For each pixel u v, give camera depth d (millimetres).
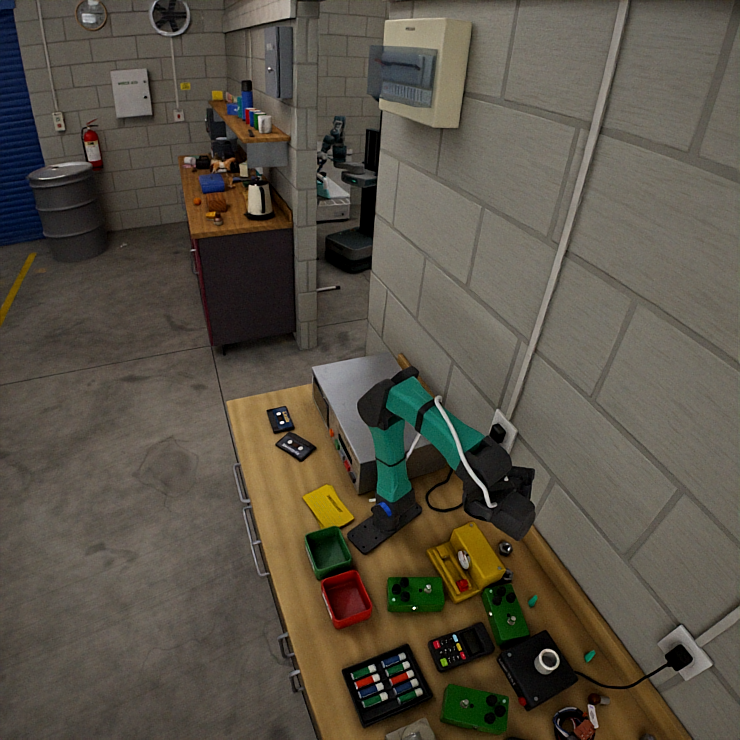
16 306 3448
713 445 596
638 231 656
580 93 691
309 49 2087
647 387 696
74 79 3795
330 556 1013
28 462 2196
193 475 2251
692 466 634
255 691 1474
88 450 2311
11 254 4276
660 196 606
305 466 1228
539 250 875
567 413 886
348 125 5189
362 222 4311
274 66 2152
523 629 860
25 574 1707
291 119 2363
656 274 642
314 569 956
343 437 1175
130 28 3740
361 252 4075
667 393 661
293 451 1256
